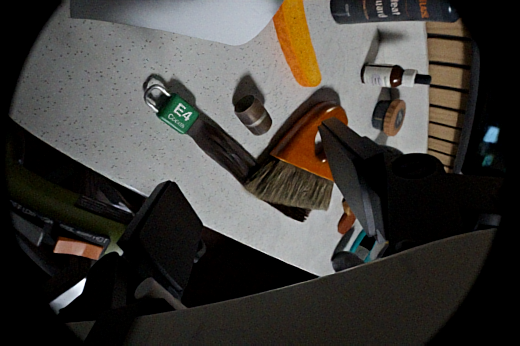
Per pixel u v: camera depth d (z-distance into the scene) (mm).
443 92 338
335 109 274
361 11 218
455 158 441
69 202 141
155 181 188
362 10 216
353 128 367
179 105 165
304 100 269
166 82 167
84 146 146
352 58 301
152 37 149
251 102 213
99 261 64
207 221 239
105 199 893
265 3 103
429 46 292
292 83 247
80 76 131
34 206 120
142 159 175
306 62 226
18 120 114
